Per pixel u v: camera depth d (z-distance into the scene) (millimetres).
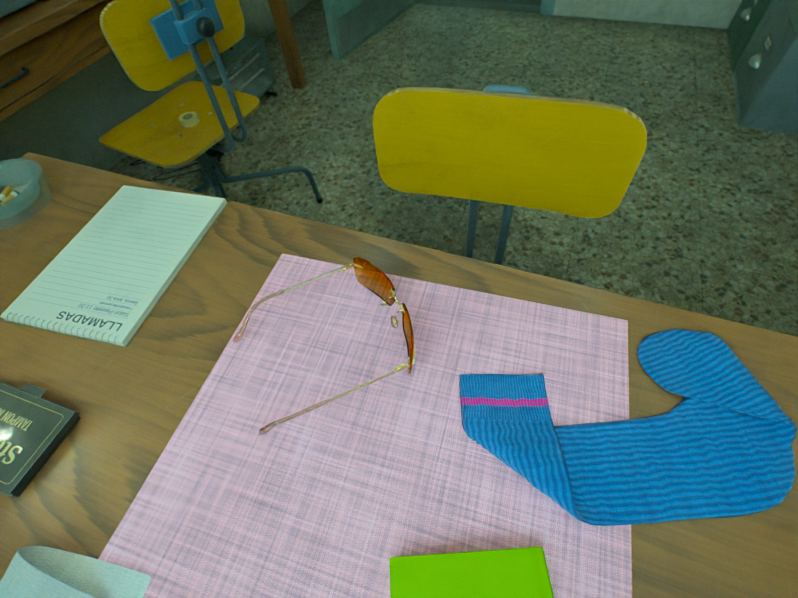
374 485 326
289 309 431
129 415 375
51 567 308
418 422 353
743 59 1912
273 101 2130
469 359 385
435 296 429
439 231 1519
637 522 298
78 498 336
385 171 645
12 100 1069
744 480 310
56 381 400
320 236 492
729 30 2217
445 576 277
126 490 337
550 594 268
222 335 419
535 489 317
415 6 2718
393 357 391
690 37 2244
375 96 2095
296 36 2566
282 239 493
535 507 310
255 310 433
